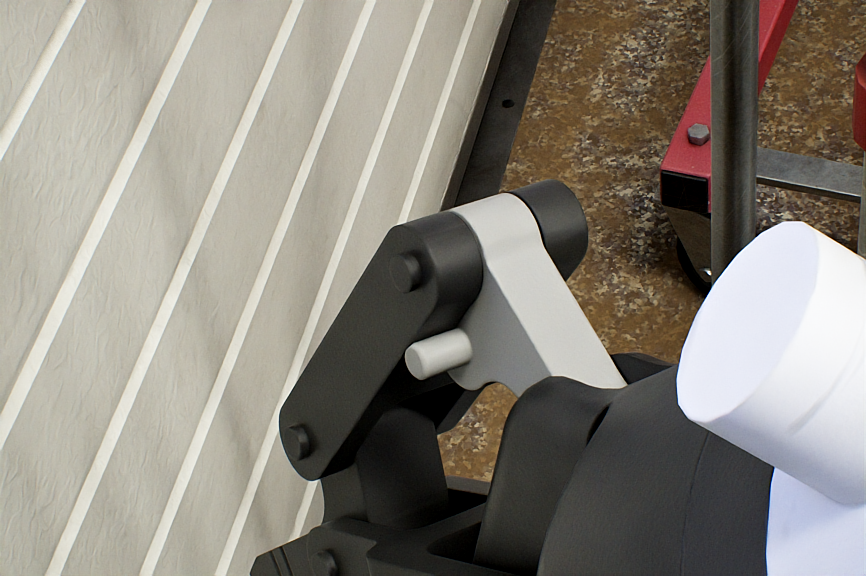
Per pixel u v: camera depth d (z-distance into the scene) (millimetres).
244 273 1171
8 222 867
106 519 1008
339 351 282
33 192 888
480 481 307
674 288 1584
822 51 1747
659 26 1790
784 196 1637
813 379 163
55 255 917
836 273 165
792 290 166
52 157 903
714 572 190
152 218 1025
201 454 1133
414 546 281
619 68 1759
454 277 258
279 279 1235
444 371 268
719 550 190
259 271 1209
